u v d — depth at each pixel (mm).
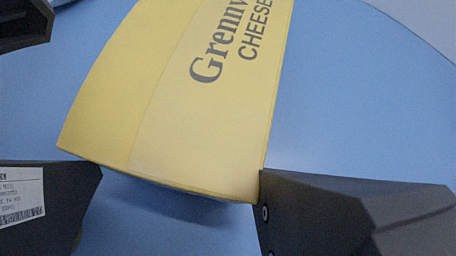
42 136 130
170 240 145
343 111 230
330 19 280
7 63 121
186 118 88
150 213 147
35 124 129
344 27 284
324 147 208
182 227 151
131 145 78
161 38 97
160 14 101
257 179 89
